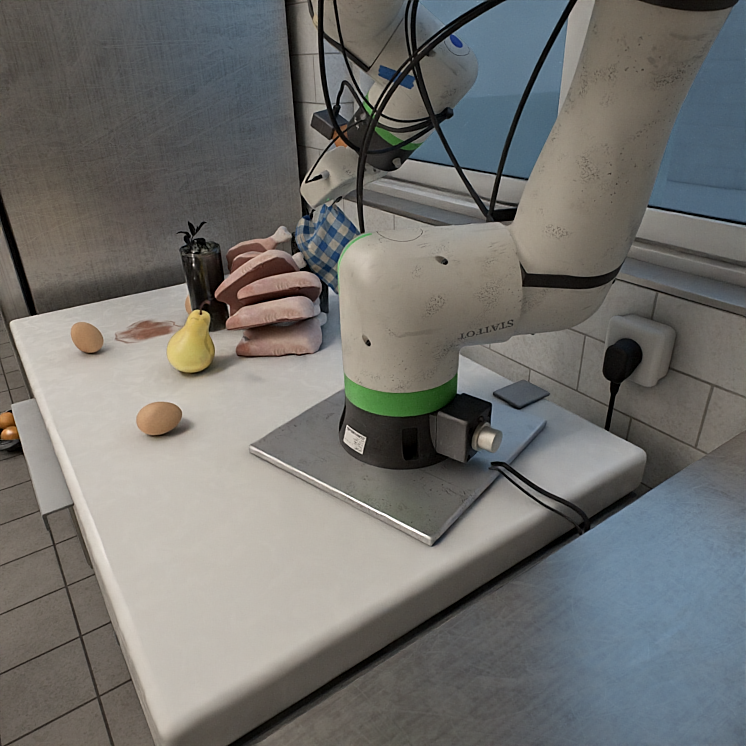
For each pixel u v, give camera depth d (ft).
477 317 2.019
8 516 6.329
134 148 4.038
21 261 3.910
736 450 2.334
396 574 1.815
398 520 1.974
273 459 2.304
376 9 2.034
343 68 4.330
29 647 4.889
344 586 1.778
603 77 1.573
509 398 2.692
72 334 3.174
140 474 2.291
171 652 1.593
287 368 3.053
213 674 1.533
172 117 4.101
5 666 4.738
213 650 1.595
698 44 1.463
